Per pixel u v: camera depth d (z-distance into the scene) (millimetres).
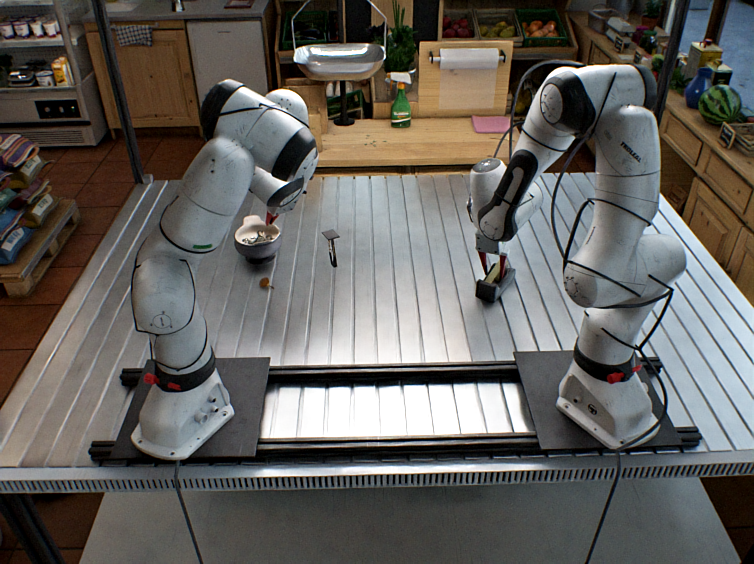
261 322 1664
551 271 1848
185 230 1083
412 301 1732
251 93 1108
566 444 1282
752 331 1623
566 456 1306
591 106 1092
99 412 1410
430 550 1796
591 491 1949
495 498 1934
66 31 4175
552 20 4678
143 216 2125
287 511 1904
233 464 1296
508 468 1283
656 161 1082
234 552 1795
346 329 1639
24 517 1410
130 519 1882
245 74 4559
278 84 4548
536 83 5005
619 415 1260
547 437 1297
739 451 1308
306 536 1835
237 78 4574
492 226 1445
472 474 1286
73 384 1482
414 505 1917
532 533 1835
